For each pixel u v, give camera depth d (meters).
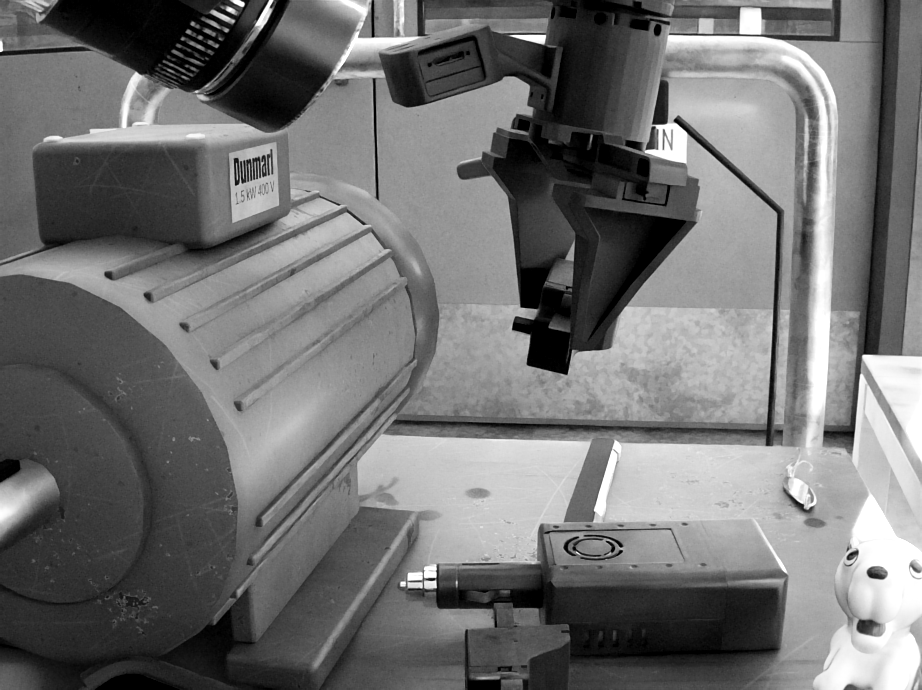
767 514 0.600
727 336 2.876
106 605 0.399
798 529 0.580
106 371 0.373
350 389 0.485
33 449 0.381
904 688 0.354
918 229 2.616
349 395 0.483
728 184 2.778
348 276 0.511
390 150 2.868
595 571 0.459
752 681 0.440
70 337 0.373
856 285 2.799
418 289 0.594
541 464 0.679
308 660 0.437
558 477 0.659
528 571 0.480
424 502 0.626
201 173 0.423
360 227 0.566
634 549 0.479
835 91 2.683
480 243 2.900
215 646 0.474
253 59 0.246
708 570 0.457
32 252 0.426
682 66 0.724
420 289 0.595
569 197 0.471
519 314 2.933
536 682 0.396
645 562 0.467
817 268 0.732
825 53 2.662
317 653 0.443
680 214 0.477
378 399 0.523
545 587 0.460
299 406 0.430
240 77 0.250
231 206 0.446
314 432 0.442
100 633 0.403
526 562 0.486
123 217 0.435
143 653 0.402
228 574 0.385
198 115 2.909
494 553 0.562
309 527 0.505
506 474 0.665
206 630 0.488
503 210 2.870
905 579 0.351
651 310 2.885
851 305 2.814
